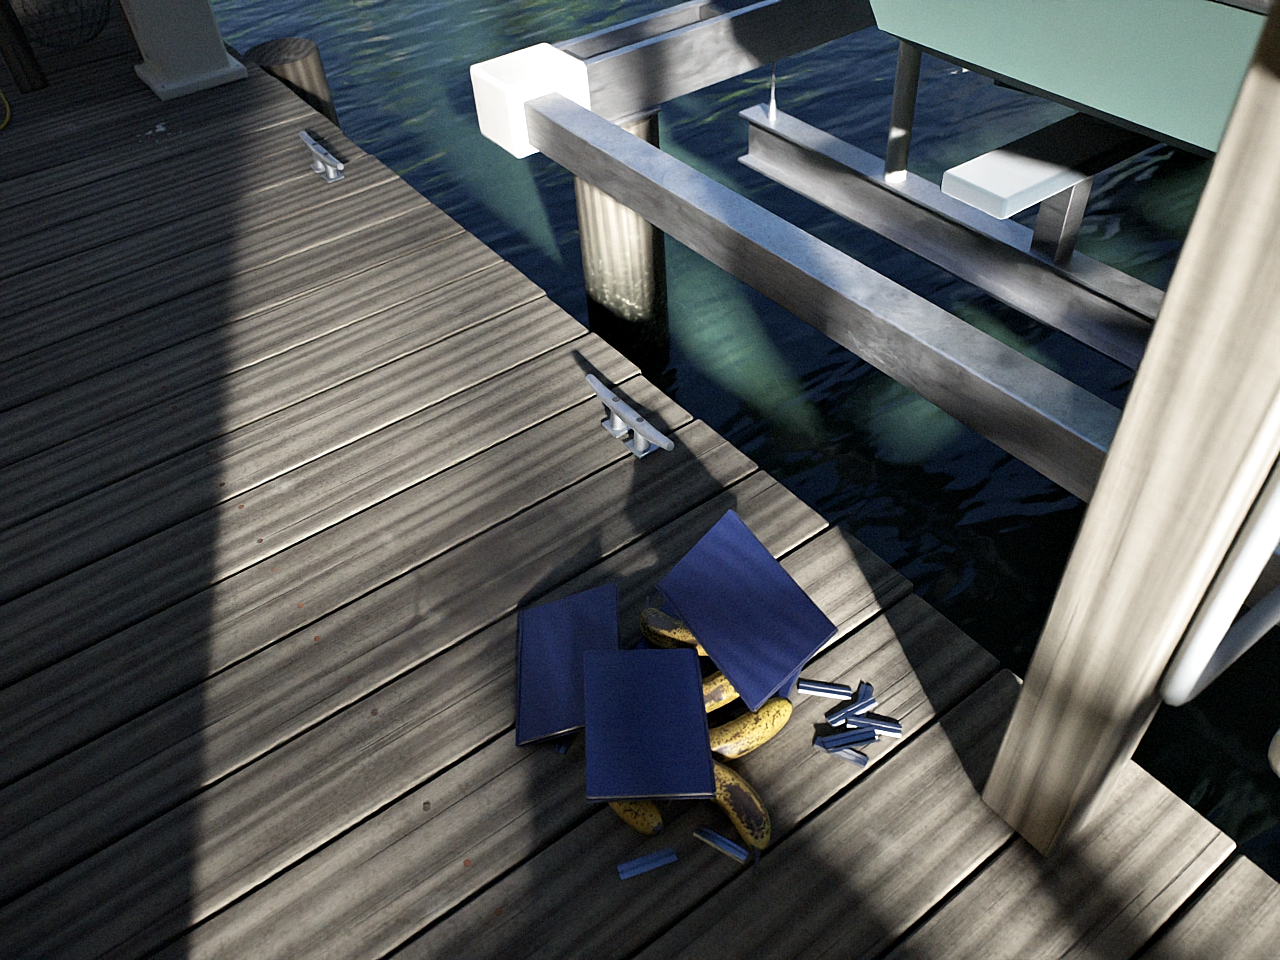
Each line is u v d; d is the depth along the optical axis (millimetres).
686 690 1095
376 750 1132
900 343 1393
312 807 1086
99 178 2192
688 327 2646
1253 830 1592
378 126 3627
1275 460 652
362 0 4602
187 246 1961
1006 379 1289
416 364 1650
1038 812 974
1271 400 587
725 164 3290
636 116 2155
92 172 2214
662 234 2399
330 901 1010
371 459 1487
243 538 1383
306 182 2130
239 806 1091
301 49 2786
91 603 1311
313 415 1568
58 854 1061
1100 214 2952
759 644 1097
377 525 1389
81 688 1214
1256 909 959
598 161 1840
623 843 1038
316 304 1793
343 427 1543
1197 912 960
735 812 1022
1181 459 656
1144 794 1049
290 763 1126
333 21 4424
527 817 1065
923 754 1094
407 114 3689
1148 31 1165
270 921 999
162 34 2407
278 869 1040
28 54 2511
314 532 1389
